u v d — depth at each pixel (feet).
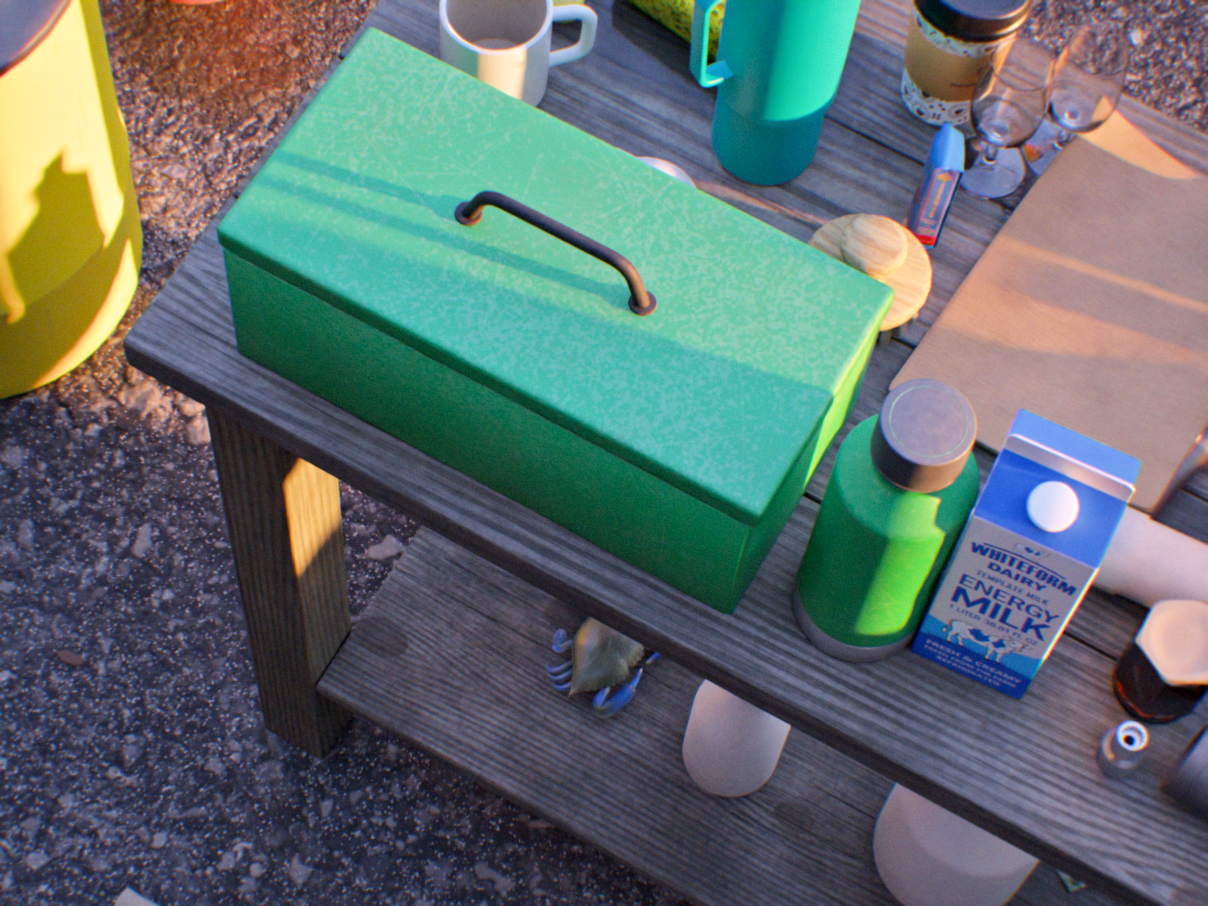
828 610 5.426
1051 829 5.454
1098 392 5.887
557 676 7.715
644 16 6.332
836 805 7.593
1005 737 5.542
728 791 7.532
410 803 8.310
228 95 9.457
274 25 9.612
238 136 9.392
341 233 5.393
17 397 8.902
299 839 8.245
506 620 7.819
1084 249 6.063
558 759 7.631
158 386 8.937
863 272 5.780
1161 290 6.024
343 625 7.688
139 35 9.564
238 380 5.862
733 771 7.362
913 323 5.980
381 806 8.302
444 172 5.466
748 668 5.595
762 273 5.382
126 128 9.394
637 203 5.447
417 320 5.308
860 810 7.589
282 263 5.363
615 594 5.661
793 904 7.458
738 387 5.263
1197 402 5.841
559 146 5.503
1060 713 5.570
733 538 5.291
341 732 8.408
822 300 5.358
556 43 6.292
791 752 7.662
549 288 5.351
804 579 5.489
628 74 6.258
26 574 8.615
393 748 8.390
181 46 9.547
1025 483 4.932
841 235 5.812
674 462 5.185
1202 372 5.911
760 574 5.692
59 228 8.146
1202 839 5.452
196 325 5.921
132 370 8.961
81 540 8.675
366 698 7.696
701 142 6.179
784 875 7.495
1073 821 5.463
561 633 7.752
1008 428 5.828
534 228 5.412
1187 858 5.432
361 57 5.588
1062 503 4.875
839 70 5.750
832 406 5.403
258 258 5.396
